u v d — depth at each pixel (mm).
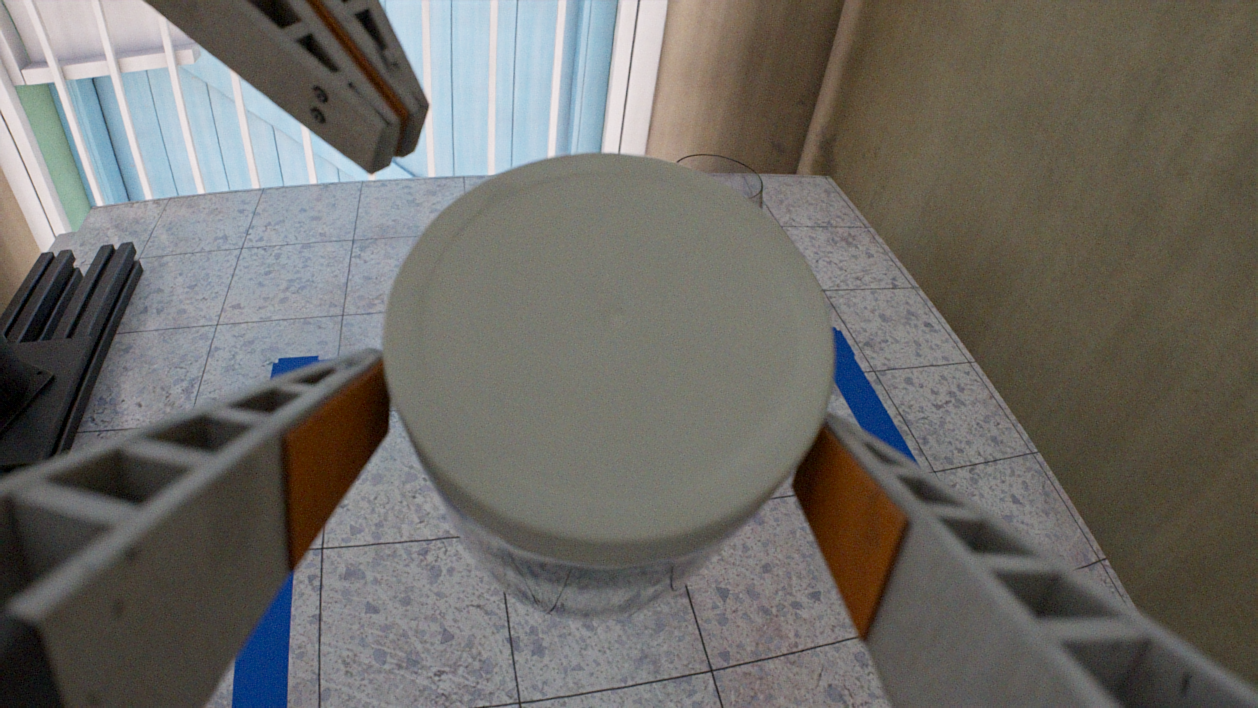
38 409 428
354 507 470
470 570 449
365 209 739
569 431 96
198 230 681
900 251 998
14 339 480
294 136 1236
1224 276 483
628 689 403
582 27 1152
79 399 479
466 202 113
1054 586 65
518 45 1224
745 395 101
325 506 87
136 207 703
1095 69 598
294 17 109
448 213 112
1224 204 476
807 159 1261
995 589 60
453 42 1192
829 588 470
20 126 862
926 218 928
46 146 972
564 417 97
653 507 92
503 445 94
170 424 67
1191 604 517
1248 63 437
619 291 108
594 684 403
